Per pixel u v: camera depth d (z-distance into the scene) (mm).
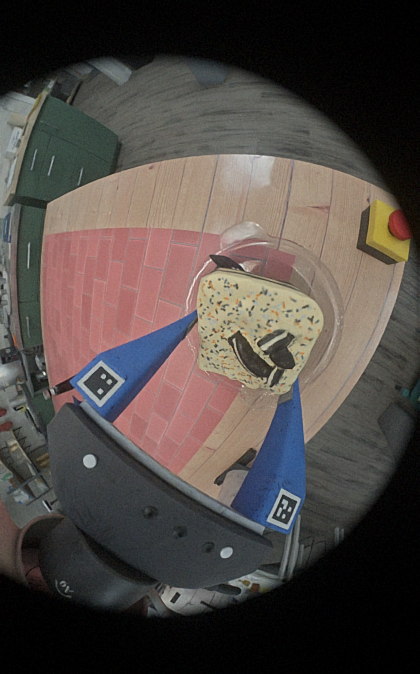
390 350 369
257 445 295
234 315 88
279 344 71
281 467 54
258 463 71
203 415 368
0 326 1282
